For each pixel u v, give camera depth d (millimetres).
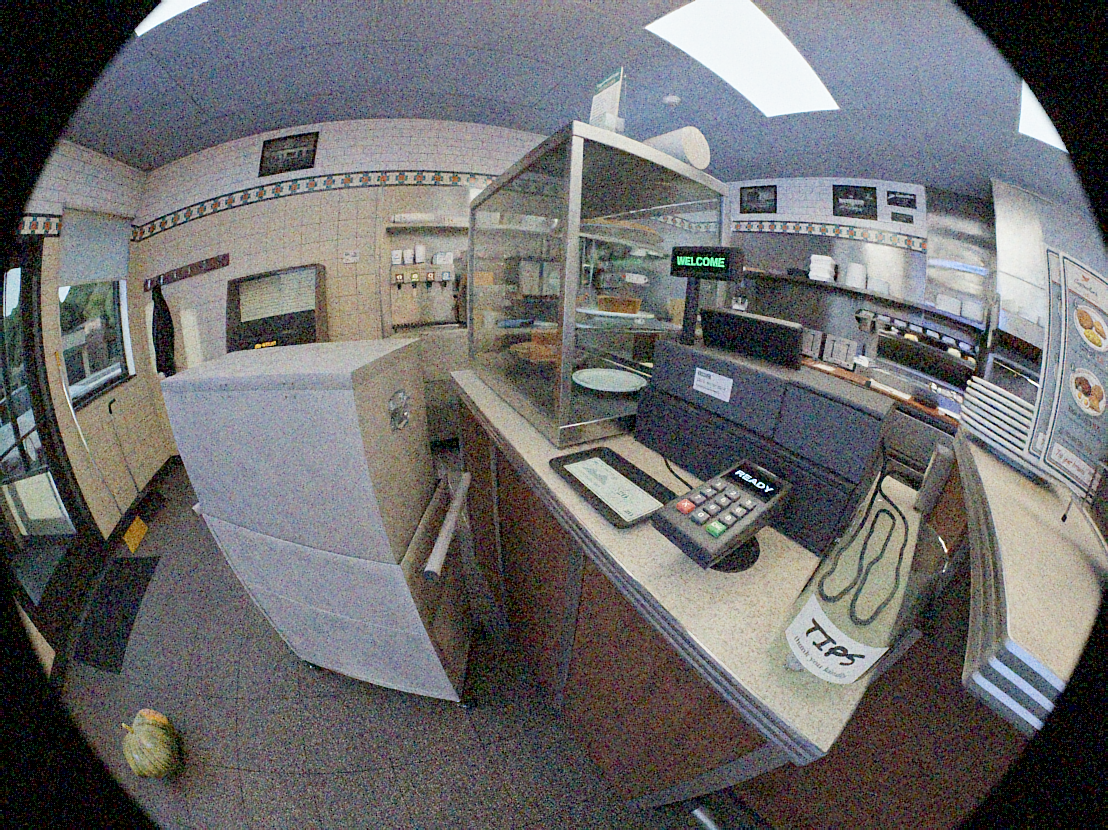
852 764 182
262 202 1493
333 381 377
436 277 2206
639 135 2215
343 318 2216
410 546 549
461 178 2230
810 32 443
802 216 2306
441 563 528
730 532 276
